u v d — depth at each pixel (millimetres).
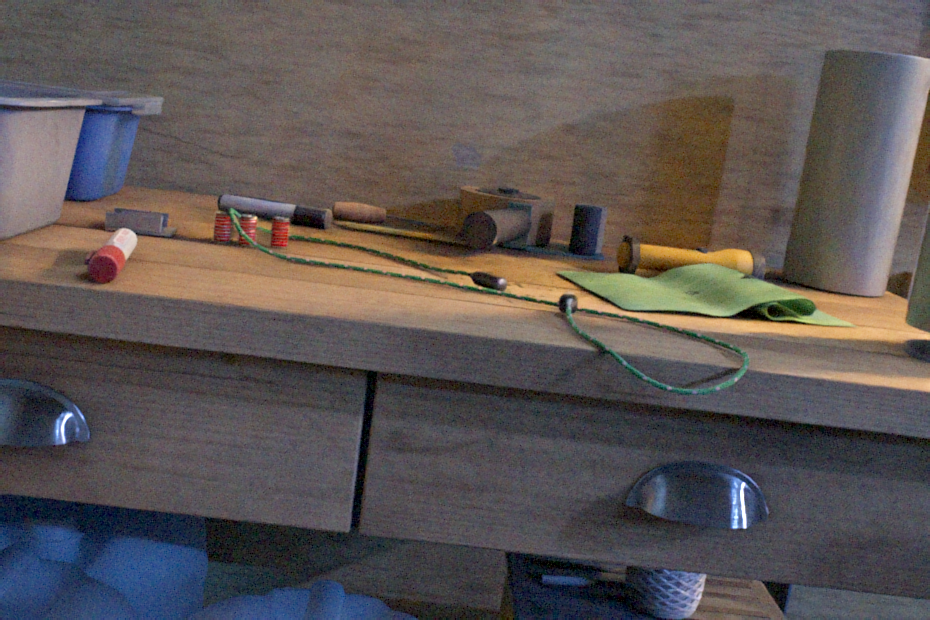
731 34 1183
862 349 795
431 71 1186
